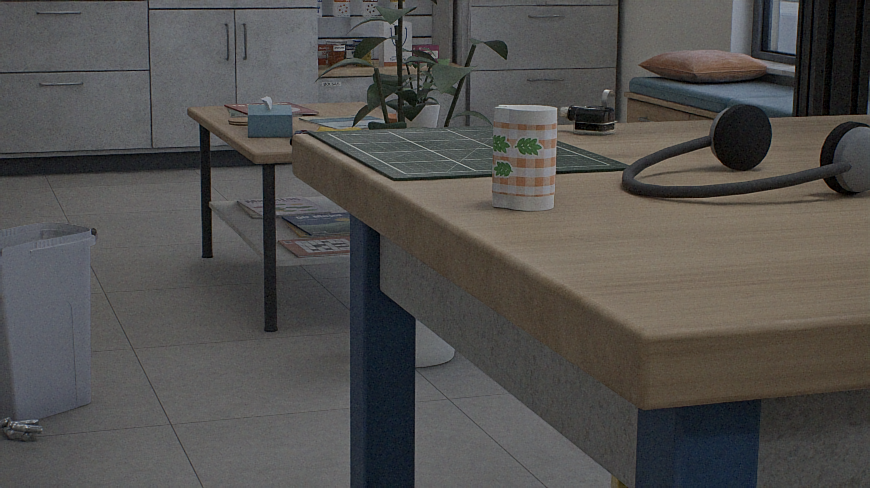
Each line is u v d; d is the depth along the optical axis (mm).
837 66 1599
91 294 4247
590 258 788
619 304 692
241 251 4822
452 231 873
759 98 5195
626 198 963
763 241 835
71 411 3231
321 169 1156
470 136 1222
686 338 650
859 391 745
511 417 3218
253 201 4639
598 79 6997
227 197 5769
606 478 2868
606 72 7003
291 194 5845
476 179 1030
